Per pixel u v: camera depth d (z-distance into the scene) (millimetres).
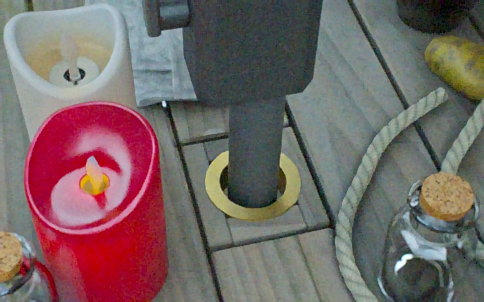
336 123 654
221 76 480
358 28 729
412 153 635
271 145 559
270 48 473
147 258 508
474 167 626
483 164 628
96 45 549
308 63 494
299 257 572
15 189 609
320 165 626
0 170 620
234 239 581
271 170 581
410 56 705
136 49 672
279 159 587
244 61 475
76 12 532
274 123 543
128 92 527
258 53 473
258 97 501
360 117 659
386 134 632
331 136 645
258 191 593
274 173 588
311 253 574
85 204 482
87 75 530
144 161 489
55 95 495
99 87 499
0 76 685
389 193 609
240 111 534
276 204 600
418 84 683
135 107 551
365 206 601
